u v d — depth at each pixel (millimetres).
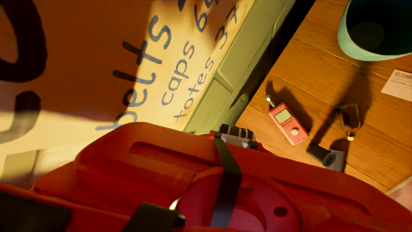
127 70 114
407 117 390
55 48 73
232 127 210
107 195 73
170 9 115
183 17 131
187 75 195
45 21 65
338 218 58
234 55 306
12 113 73
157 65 138
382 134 409
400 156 401
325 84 440
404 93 386
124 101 129
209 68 242
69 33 74
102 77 100
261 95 500
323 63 437
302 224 68
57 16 67
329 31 426
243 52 344
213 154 105
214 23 179
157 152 97
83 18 75
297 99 467
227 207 66
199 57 195
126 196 71
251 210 69
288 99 475
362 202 87
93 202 68
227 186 64
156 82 150
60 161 117
